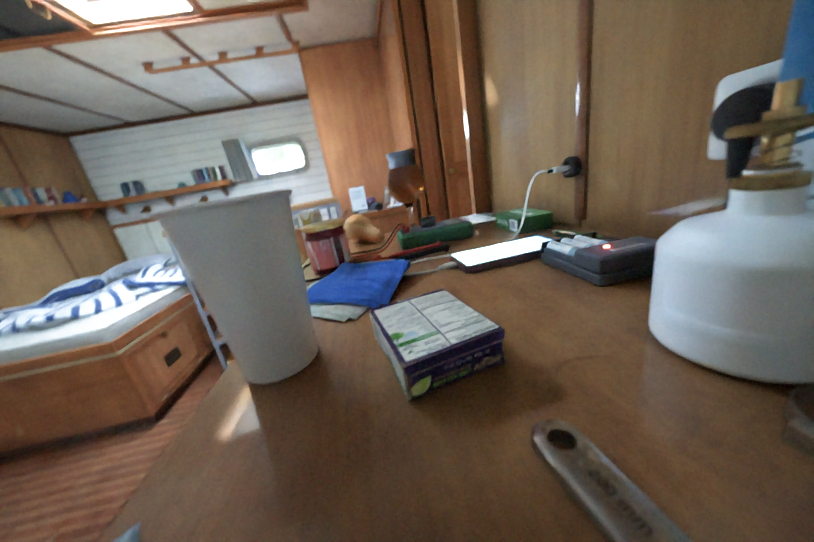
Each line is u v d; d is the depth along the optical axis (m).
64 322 1.574
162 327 1.689
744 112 0.208
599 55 0.376
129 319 1.530
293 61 2.167
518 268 0.350
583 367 0.176
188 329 1.908
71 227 2.631
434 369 0.169
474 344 0.177
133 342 1.481
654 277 0.178
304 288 0.226
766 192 0.136
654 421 0.135
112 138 2.820
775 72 0.204
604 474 0.109
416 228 0.566
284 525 0.120
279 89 2.660
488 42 0.637
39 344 1.360
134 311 1.586
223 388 0.221
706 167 0.286
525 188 0.610
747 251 0.132
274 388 0.210
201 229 0.168
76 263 2.609
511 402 0.160
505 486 0.120
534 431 0.133
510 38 0.556
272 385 0.214
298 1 1.491
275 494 0.134
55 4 1.247
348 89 2.093
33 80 1.787
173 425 1.511
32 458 1.462
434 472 0.130
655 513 0.095
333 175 2.247
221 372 1.926
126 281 1.839
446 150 1.490
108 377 1.414
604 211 0.420
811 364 0.130
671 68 0.298
